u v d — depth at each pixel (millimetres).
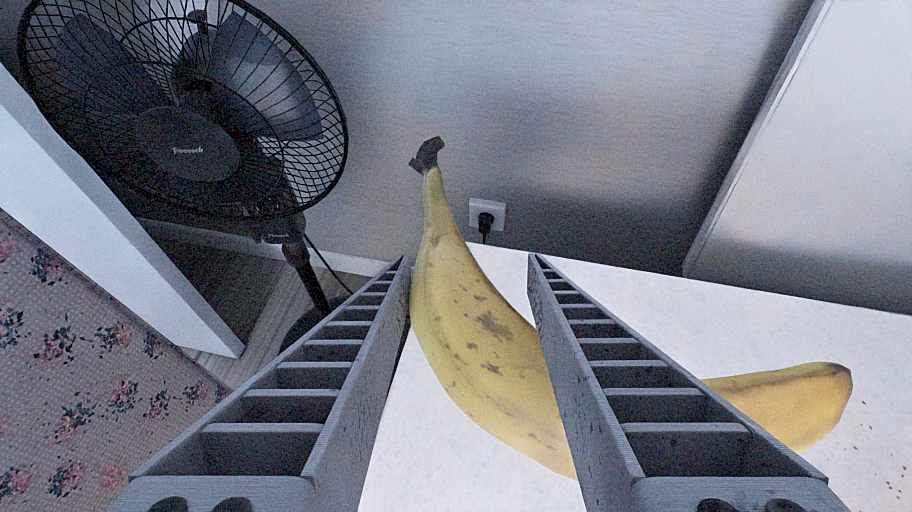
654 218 1037
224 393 651
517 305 535
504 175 1040
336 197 1239
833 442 440
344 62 906
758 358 490
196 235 1541
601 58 784
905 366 480
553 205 1078
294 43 524
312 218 1339
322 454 64
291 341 1333
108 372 482
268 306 1439
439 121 965
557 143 940
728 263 849
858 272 799
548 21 757
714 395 76
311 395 79
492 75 855
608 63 788
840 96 614
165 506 55
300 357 97
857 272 799
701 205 979
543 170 1003
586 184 1006
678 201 984
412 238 1304
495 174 1044
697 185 941
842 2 547
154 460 64
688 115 828
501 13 764
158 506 55
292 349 95
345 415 76
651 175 948
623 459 63
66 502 455
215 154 594
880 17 546
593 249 1165
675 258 1122
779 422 141
